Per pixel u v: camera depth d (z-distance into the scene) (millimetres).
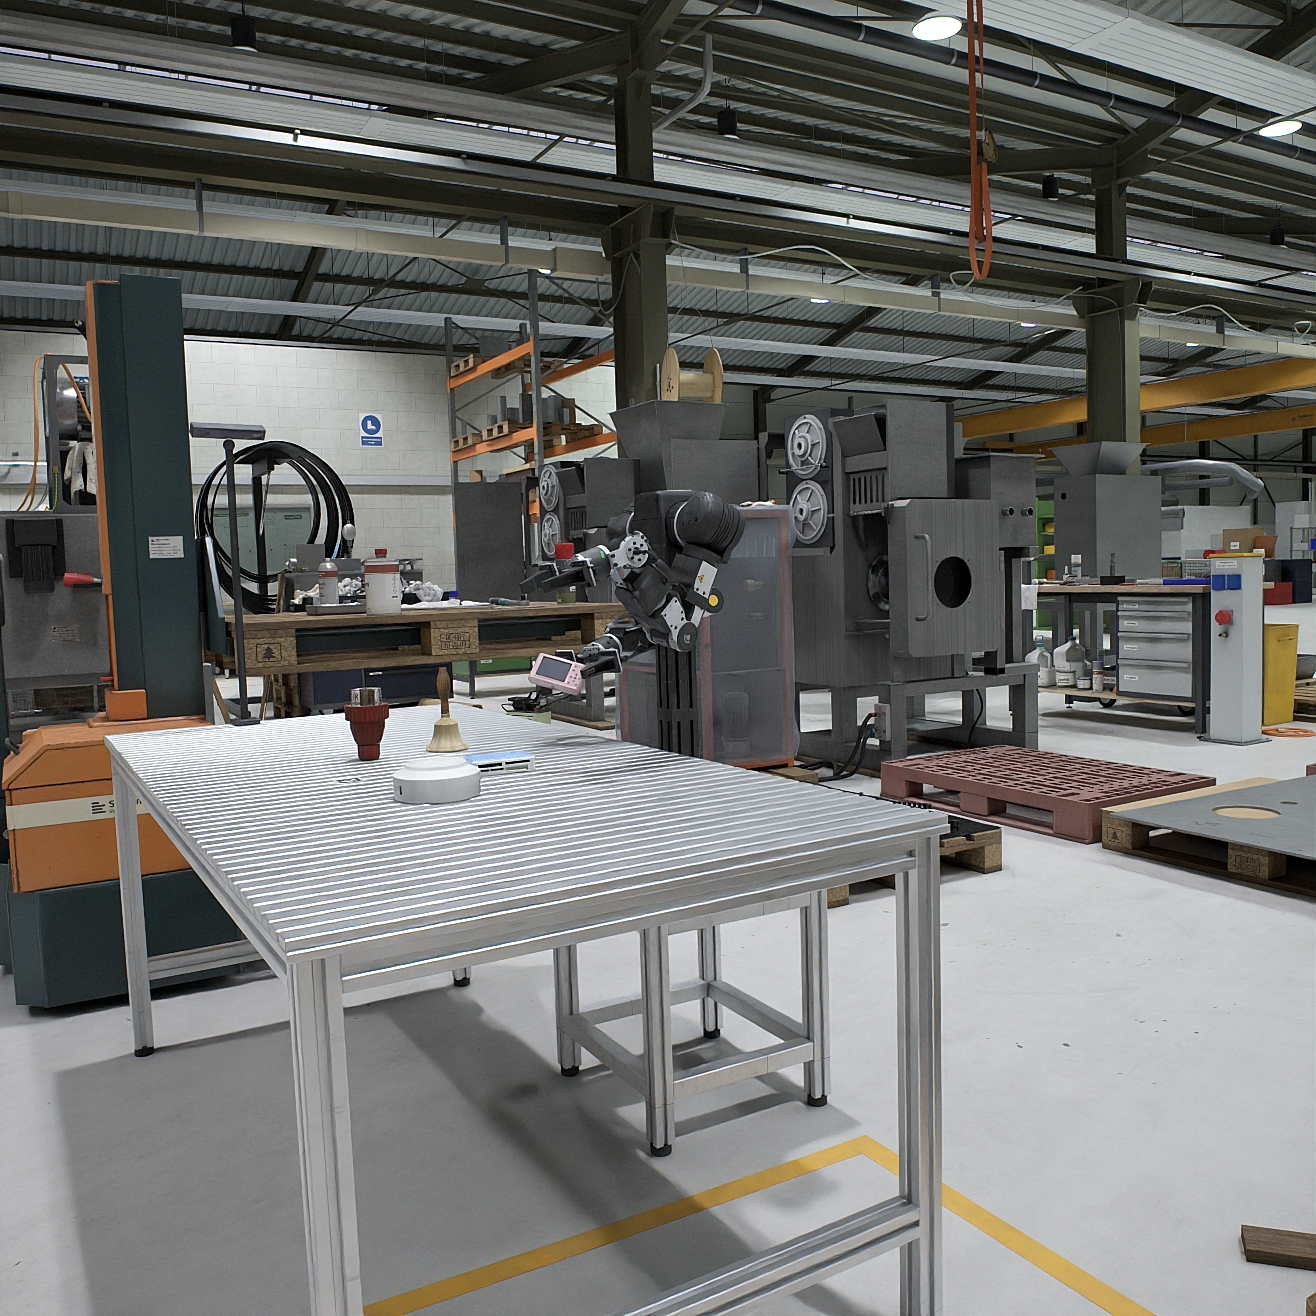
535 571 8811
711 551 2169
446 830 1513
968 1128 2174
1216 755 6083
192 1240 1874
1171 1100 2250
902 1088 1535
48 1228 1915
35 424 4969
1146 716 7648
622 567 1977
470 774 1714
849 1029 2665
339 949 1085
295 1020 1103
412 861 1346
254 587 13965
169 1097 2410
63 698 8169
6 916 3162
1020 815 4830
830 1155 2092
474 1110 2318
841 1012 2769
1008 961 3078
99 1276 1776
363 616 3237
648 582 2035
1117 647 7112
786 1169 2049
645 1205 1947
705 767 1920
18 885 2821
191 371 13477
